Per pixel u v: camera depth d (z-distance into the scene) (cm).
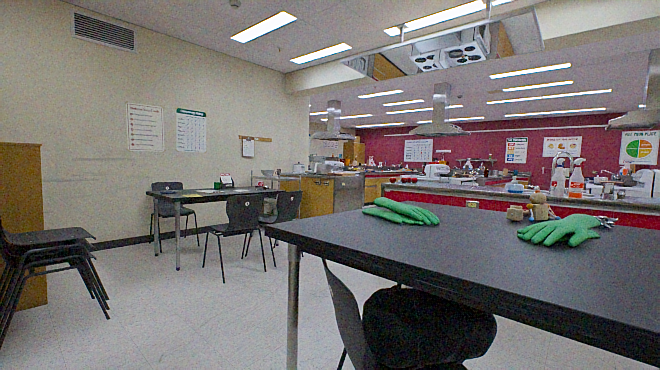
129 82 355.1
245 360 162.7
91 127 331.1
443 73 505.7
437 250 77.3
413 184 317.5
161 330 188.6
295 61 469.9
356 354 82.5
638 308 47.8
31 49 291.4
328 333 190.8
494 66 463.5
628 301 50.3
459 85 577.9
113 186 350.7
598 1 255.3
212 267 301.1
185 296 236.0
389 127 1263.7
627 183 435.9
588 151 841.0
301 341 181.5
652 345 41.2
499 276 60.1
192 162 419.3
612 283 58.1
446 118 569.7
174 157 400.4
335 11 309.7
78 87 320.2
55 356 161.3
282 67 499.9
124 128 354.7
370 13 311.7
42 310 208.4
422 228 103.7
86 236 191.1
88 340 176.1
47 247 188.6
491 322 94.0
